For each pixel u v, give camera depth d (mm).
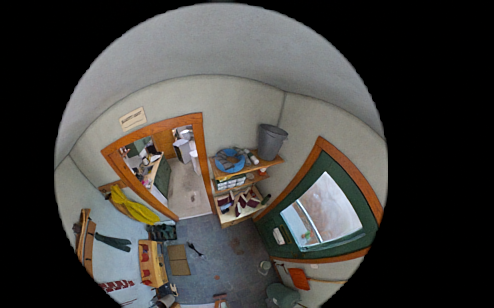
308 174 561
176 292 535
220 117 605
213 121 613
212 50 113
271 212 1181
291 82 252
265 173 1085
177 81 336
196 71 282
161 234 1488
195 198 2325
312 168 512
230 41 70
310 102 343
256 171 1162
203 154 777
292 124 605
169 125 510
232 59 172
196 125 581
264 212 1350
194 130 603
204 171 924
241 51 113
